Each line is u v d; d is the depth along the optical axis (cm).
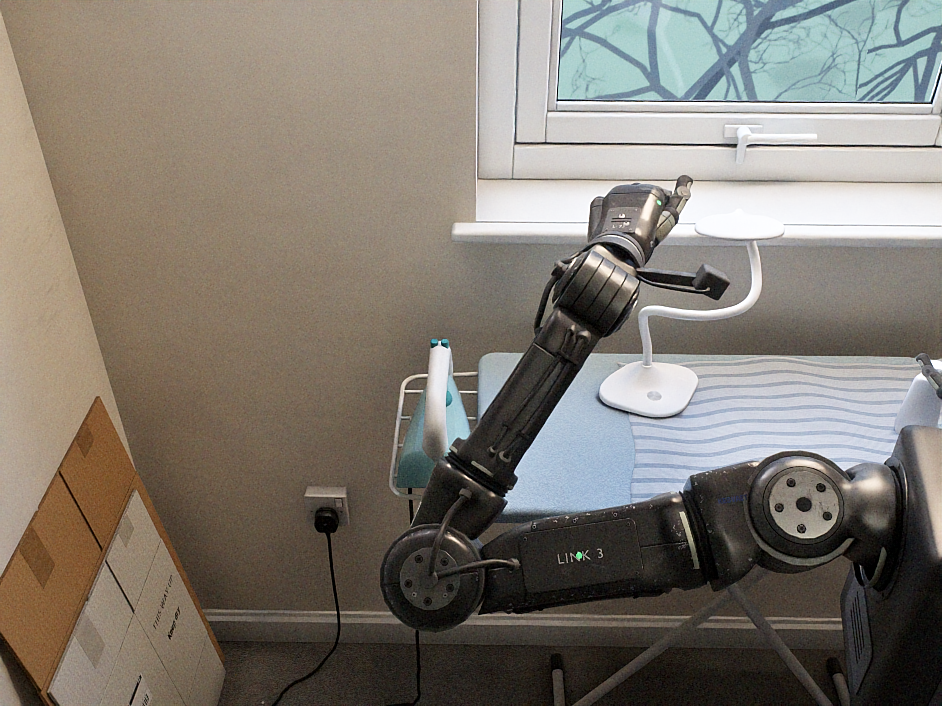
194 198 151.8
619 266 89.1
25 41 136.9
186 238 156.2
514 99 156.8
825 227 151.8
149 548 180.6
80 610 155.2
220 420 180.2
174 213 153.5
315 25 134.8
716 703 206.1
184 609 193.5
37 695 147.7
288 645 217.9
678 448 142.2
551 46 153.2
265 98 141.5
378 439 182.4
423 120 143.2
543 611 213.0
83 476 160.4
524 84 155.8
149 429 181.8
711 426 146.2
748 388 153.7
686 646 217.5
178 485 190.8
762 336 166.3
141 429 181.9
